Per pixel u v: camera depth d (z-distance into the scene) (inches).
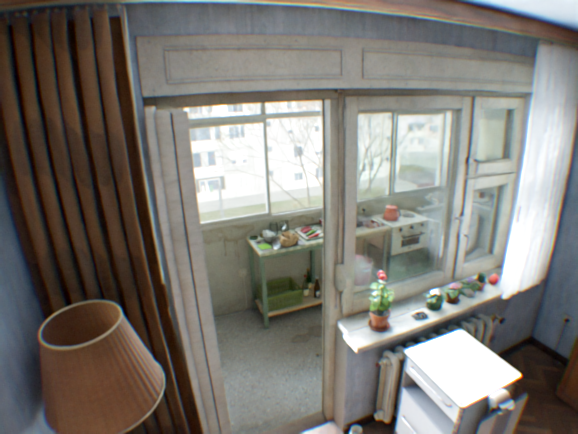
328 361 86.67
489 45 70.13
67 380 32.33
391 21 60.07
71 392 32.47
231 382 109.52
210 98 57.89
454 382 62.36
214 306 143.96
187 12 47.89
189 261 30.13
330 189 71.85
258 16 51.72
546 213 79.58
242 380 110.28
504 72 73.58
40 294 44.82
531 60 76.01
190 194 28.44
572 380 85.25
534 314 112.17
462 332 76.28
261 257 125.96
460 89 70.13
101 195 42.38
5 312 34.31
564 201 99.16
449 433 62.41
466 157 83.12
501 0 48.77
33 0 31.73
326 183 73.07
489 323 89.57
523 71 75.91
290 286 150.03
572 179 95.87
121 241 44.73
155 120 25.81
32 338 40.10
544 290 109.76
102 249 44.29
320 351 122.42
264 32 52.81
